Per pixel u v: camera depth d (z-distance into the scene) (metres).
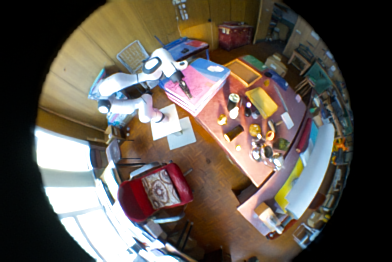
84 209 0.382
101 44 0.473
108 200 0.641
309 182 0.243
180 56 0.993
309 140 0.453
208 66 0.632
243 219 1.010
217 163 1.331
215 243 0.934
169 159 1.466
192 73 0.636
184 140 1.482
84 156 0.950
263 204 0.438
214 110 0.716
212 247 0.906
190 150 1.444
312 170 0.272
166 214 1.193
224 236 0.963
